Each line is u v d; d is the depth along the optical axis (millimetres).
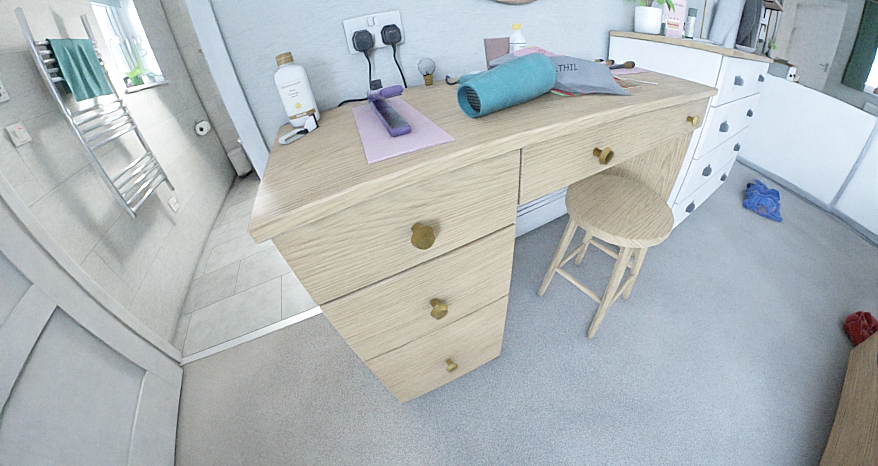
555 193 1199
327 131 452
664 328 752
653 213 592
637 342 746
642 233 548
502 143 308
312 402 775
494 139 306
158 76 1437
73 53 547
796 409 361
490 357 747
